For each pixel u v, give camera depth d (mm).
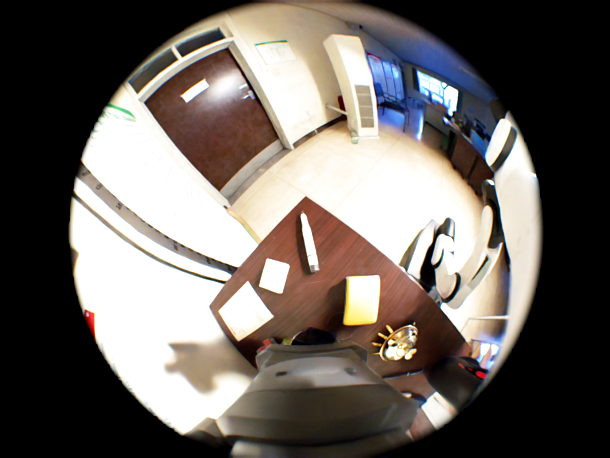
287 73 678
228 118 904
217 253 442
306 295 274
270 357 87
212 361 143
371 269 261
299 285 285
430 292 578
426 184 1038
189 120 554
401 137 1377
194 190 676
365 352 100
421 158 1166
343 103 1390
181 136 616
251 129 1210
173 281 251
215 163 1183
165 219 237
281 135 1490
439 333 128
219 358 172
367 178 1231
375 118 1134
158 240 235
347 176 1291
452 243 506
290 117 1267
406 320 193
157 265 210
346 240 296
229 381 113
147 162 169
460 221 758
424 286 614
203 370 91
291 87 902
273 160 1668
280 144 1637
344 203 1191
